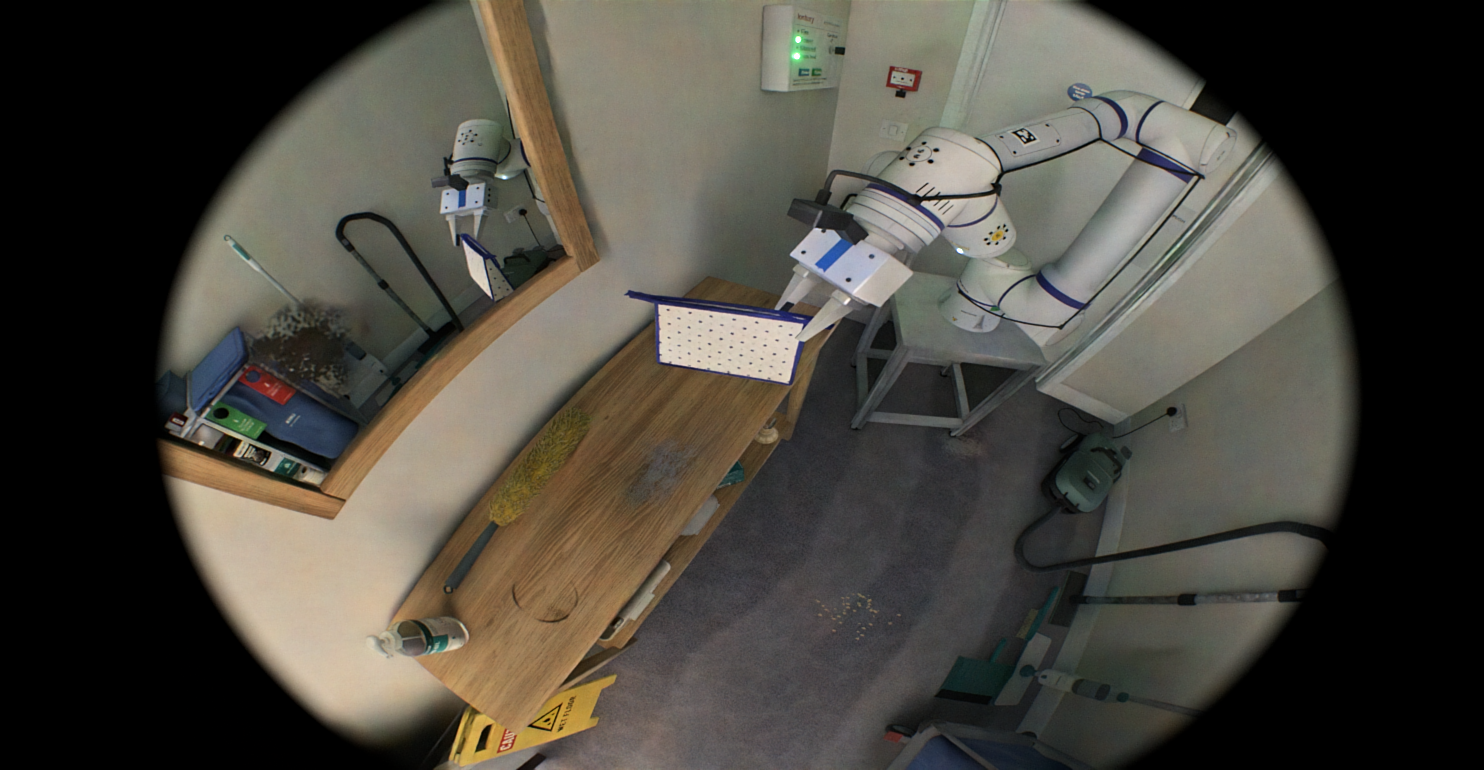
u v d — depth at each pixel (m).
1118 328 1.149
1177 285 0.856
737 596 1.176
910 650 1.036
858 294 0.384
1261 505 0.551
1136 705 0.490
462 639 0.412
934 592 1.168
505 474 0.620
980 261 0.847
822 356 1.779
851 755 0.775
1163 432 1.177
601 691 0.918
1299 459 0.477
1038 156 0.419
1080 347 1.375
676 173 0.614
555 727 0.654
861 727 0.851
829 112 0.922
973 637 1.045
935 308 1.078
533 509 0.585
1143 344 1.140
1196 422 0.989
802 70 0.558
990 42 0.534
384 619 0.420
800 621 1.121
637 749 0.776
